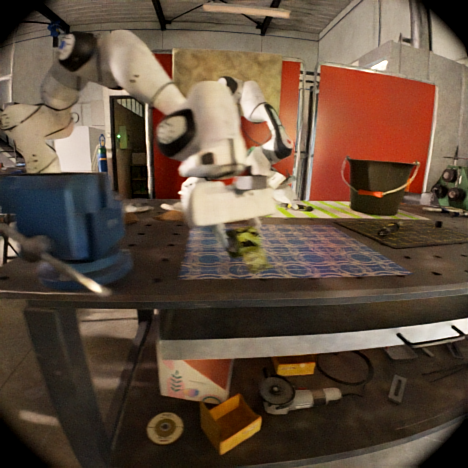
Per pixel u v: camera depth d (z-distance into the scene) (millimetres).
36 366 1251
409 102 2216
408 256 635
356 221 985
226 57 1959
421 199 2001
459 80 2692
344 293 462
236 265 551
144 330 1326
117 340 1522
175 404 911
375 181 1078
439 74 2659
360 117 2222
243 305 530
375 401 921
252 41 7536
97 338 1524
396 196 1086
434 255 647
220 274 506
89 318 1712
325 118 2200
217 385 899
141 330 1325
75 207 360
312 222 958
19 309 1732
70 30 6906
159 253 607
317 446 761
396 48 2550
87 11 6176
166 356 549
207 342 548
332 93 2145
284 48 7668
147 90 590
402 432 779
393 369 1078
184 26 7242
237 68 1993
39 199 348
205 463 707
